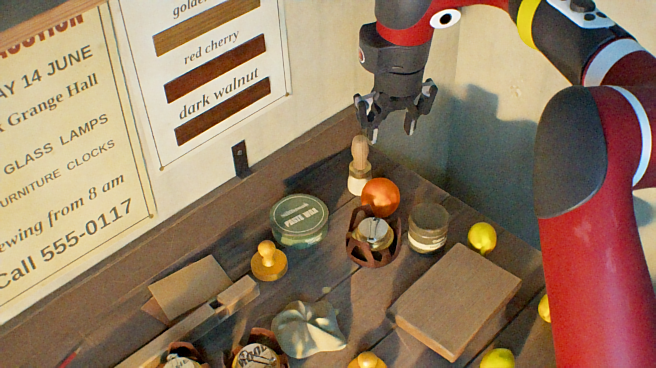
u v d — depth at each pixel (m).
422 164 1.760
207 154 1.180
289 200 1.275
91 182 1.017
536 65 1.453
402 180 1.367
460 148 1.784
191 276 1.191
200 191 1.213
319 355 1.076
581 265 0.551
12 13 0.624
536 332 1.091
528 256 1.212
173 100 1.051
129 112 1.006
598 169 0.552
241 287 1.140
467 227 1.269
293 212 1.252
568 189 0.565
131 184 1.080
